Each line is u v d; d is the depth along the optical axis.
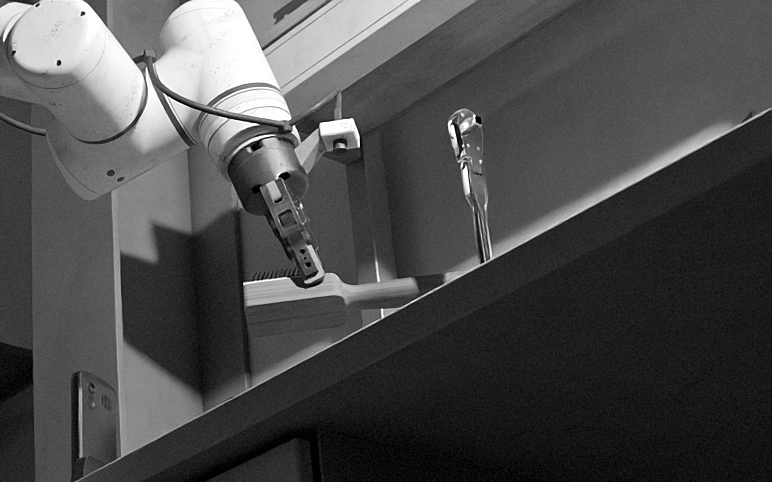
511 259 1.057
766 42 1.890
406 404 1.208
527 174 2.126
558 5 2.046
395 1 1.892
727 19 1.942
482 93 2.227
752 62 1.898
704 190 0.956
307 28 2.005
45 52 1.571
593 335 1.130
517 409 1.242
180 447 1.269
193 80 1.702
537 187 2.107
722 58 1.933
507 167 2.156
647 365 1.192
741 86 1.902
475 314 1.077
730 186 0.954
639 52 2.034
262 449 1.260
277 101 1.693
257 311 1.589
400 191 2.301
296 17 2.021
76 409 1.525
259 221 2.525
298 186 1.676
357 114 2.228
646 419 1.295
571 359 1.165
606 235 1.002
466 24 2.063
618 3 2.081
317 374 1.170
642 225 0.987
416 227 2.258
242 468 1.254
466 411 1.234
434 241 2.224
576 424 1.287
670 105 1.976
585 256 1.017
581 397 1.235
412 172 2.292
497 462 1.347
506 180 2.152
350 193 2.270
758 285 1.086
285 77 2.013
